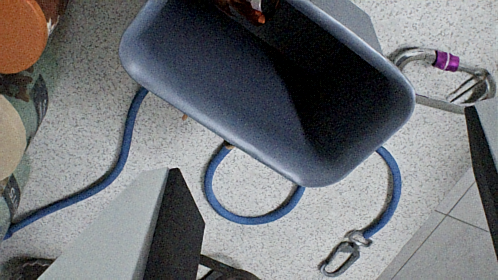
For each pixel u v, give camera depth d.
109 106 0.708
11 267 0.875
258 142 0.558
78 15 0.647
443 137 0.701
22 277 0.884
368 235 0.778
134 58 0.517
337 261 0.820
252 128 0.558
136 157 0.746
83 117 0.719
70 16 0.648
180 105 0.533
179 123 0.715
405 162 0.724
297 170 0.570
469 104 0.665
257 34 0.642
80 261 0.111
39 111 0.623
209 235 0.809
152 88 0.524
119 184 0.772
